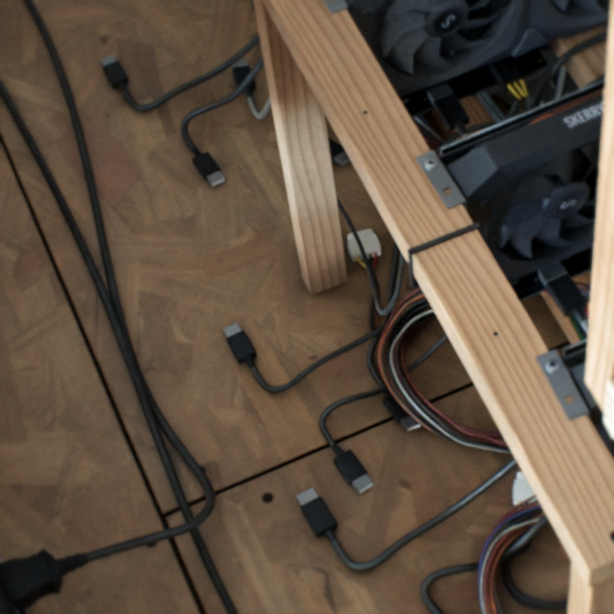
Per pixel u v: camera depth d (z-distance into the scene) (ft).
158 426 4.186
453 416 4.152
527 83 4.413
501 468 3.869
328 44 3.232
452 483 4.050
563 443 2.705
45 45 4.981
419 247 2.941
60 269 4.517
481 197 3.007
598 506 2.638
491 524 3.980
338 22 3.262
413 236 2.961
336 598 3.913
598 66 3.581
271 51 3.623
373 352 4.235
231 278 4.447
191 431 4.199
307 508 4.015
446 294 2.886
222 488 4.105
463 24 3.476
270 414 4.205
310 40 3.242
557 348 4.252
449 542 3.965
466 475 4.058
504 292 2.877
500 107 4.685
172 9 5.014
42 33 4.984
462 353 2.855
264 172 4.636
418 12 3.400
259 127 4.727
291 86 3.734
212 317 4.384
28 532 4.085
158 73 4.877
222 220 4.557
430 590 3.901
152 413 4.199
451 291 2.889
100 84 4.874
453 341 2.887
